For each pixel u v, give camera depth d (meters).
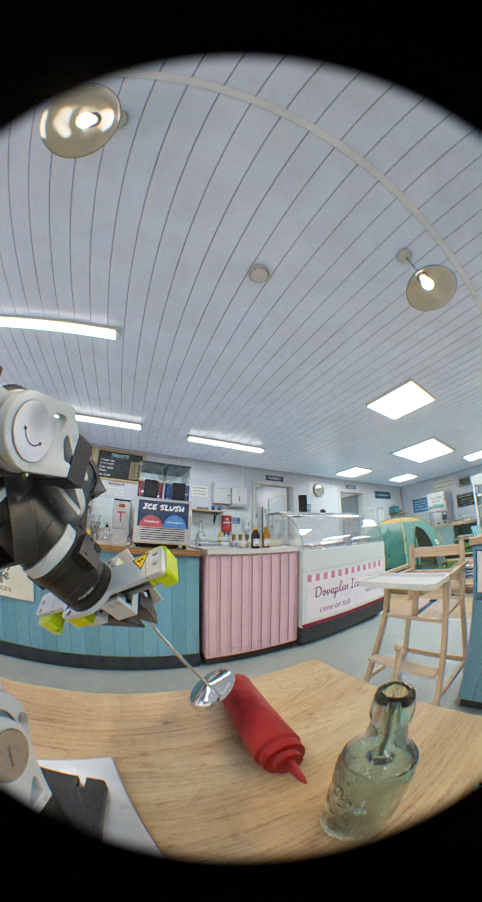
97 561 0.162
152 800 0.065
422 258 0.809
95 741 0.127
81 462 0.167
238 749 0.155
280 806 0.067
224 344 1.658
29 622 0.986
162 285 1.149
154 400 2.386
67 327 1.271
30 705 0.140
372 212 0.657
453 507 5.093
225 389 2.225
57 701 0.173
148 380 2.057
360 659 1.283
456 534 4.634
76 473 0.160
